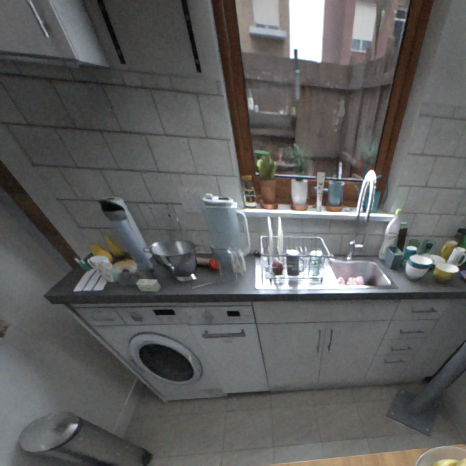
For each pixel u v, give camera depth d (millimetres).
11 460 909
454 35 749
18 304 988
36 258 1083
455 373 1294
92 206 1000
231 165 944
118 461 1220
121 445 1226
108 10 646
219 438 1565
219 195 1022
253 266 1152
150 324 1113
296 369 1547
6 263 958
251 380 1578
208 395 1725
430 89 840
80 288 923
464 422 1672
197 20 675
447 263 1271
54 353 1124
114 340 1167
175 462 1444
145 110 799
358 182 1162
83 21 623
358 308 1162
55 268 1173
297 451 1541
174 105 797
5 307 939
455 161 1021
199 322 1101
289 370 1546
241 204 1059
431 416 1775
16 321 974
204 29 688
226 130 861
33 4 523
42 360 1064
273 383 1659
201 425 1619
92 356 1349
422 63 843
